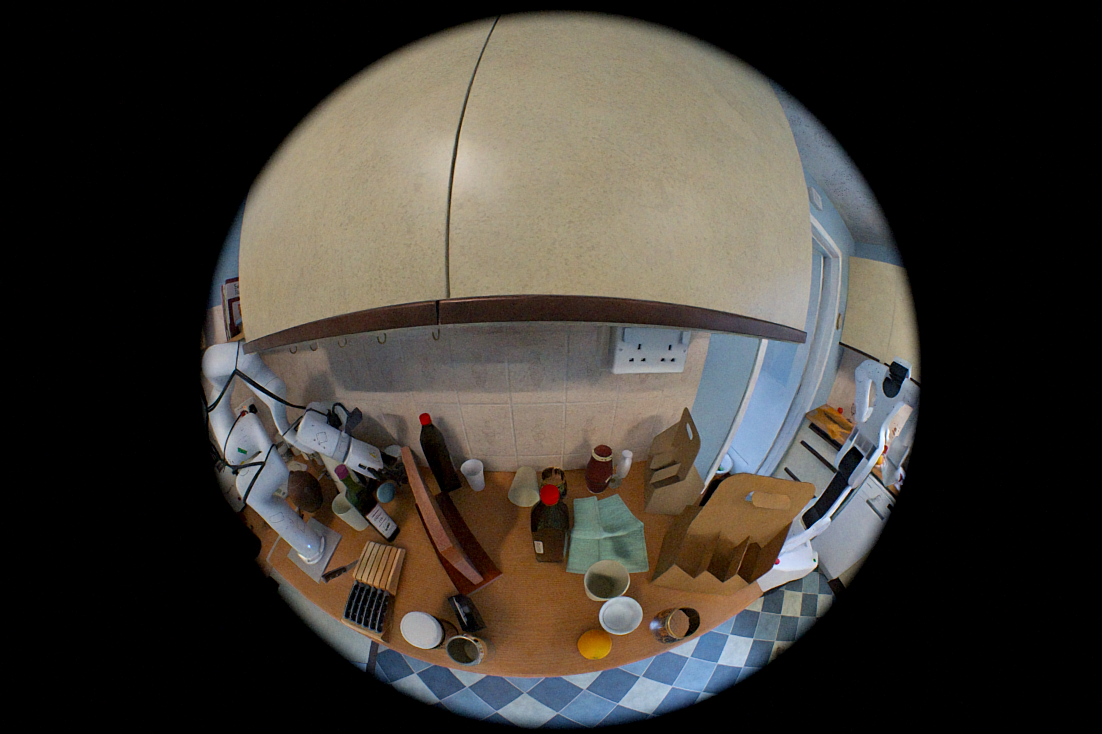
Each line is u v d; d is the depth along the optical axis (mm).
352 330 154
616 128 127
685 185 155
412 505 479
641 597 284
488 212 157
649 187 157
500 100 101
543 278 186
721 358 603
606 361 371
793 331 210
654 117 117
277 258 104
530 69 79
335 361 457
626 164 146
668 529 421
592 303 174
